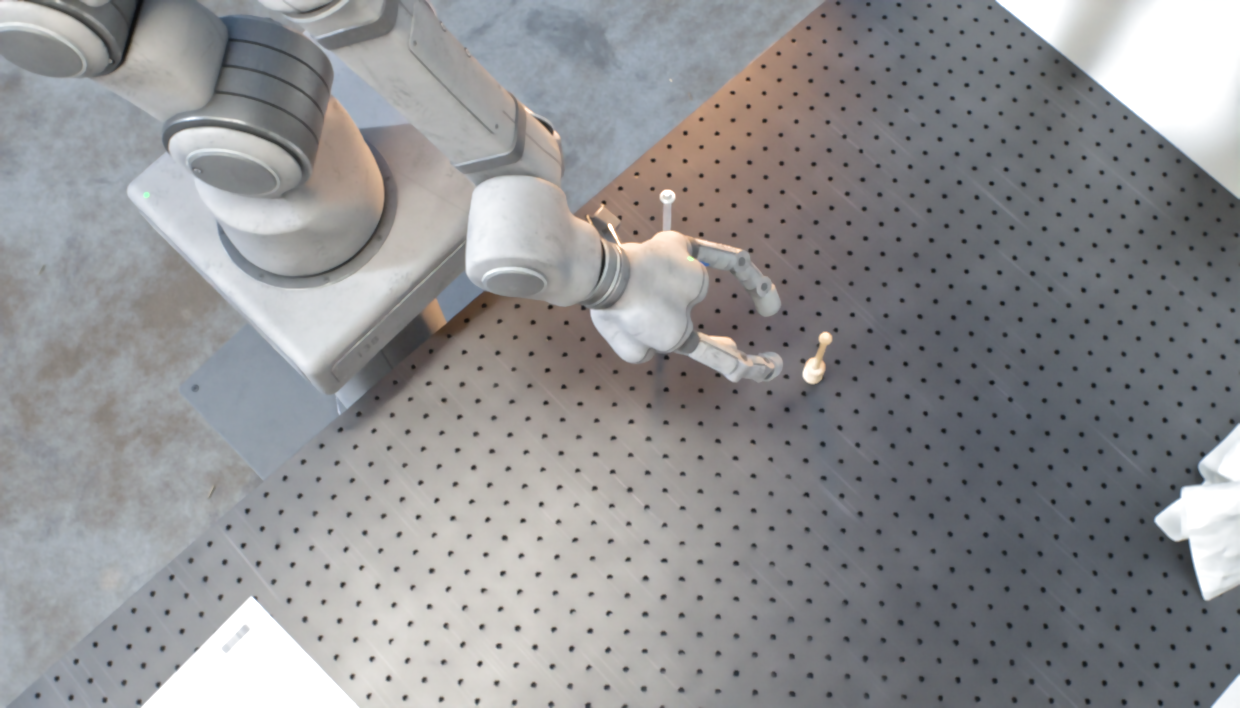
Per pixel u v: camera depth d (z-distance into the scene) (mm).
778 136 1389
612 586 1229
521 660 1207
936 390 1286
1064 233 1340
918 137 1384
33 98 2266
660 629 1213
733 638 1208
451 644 1214
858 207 1357
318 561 1245
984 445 1265
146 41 866
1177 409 1271
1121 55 1339
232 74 931
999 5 1439
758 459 1267
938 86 1405
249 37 943
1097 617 1204
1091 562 1222
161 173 1176
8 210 2190
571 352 1311
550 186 1006
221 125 927
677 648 1207
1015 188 1360
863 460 1263
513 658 1208
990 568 1223
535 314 1327
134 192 1171
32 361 2091
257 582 1240
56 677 1217
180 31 882
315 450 1284
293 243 1066
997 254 1334
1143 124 1382
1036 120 1387
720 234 1351
